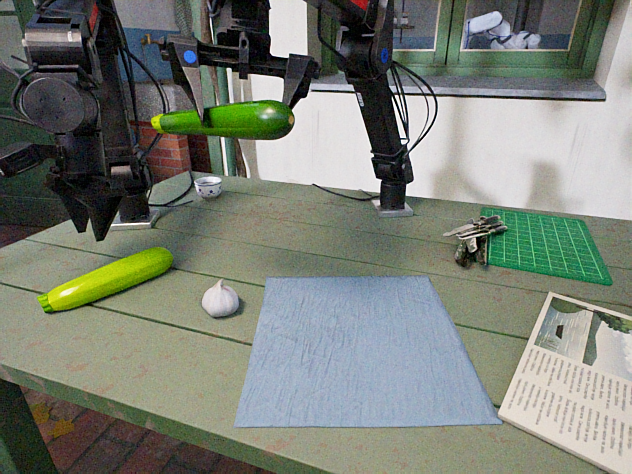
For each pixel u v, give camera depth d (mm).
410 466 369
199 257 737
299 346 514
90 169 546
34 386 485
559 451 384
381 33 645
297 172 2051
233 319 568
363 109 762
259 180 1173
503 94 1574
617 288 647
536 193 1717
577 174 1636
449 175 1805
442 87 1636
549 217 912
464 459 376
